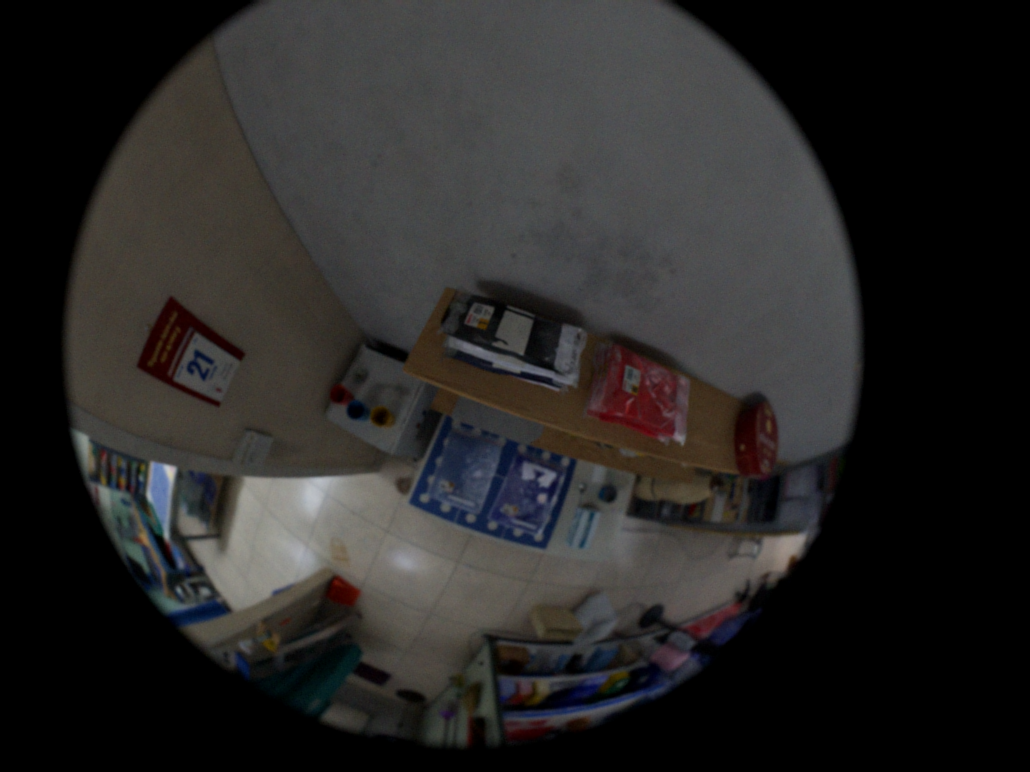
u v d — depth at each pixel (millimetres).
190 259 241
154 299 177
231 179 254
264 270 448
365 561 1281
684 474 522
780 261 96
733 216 121
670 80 57
